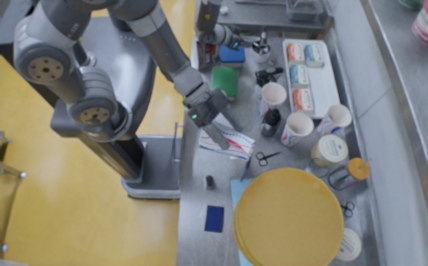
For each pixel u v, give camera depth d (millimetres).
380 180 834
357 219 835
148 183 1493
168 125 1931
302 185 674
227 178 886
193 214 834
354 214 842
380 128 844
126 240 1588
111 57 728
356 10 984
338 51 1039
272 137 955
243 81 1060
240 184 876
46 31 343
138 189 1477
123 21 728
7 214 1621
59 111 651
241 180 856
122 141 1187
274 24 1177
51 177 1743
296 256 602
